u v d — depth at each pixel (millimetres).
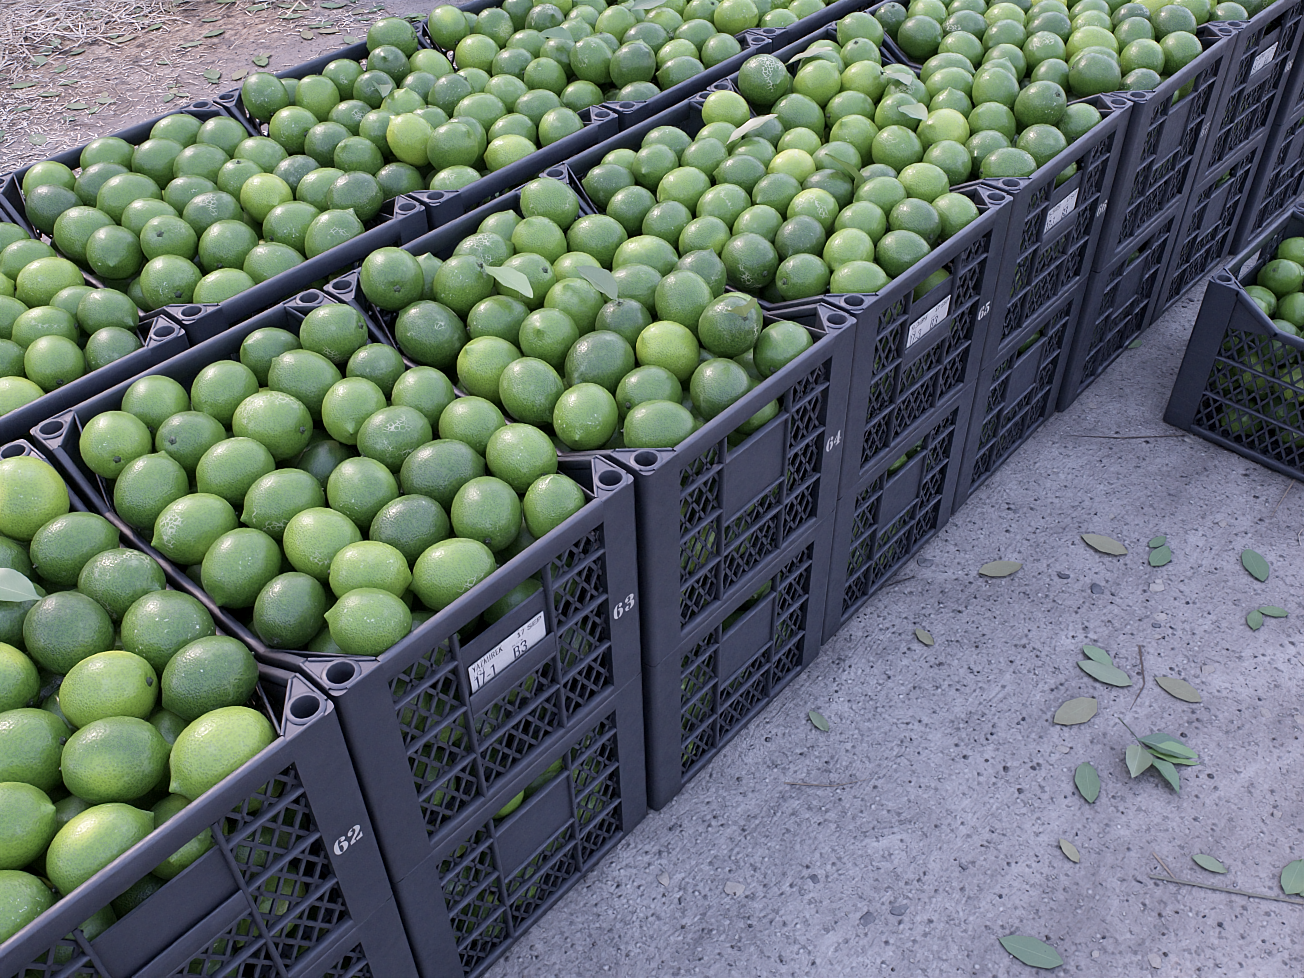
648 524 1221
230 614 1228
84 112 3211
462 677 1101
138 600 1051
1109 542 1920
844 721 1673
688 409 1352
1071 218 1791
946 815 1557
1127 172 1860
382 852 1139
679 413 1228
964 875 1493
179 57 3484
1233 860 1502
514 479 1193
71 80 3364
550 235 1493
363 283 1407
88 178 1649
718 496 1318
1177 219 2186
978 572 1883
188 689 978
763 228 1529
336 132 1738
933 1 2052
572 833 1433
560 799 1366
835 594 1717
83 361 1353
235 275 1448
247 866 987
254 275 1488
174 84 3332
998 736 1650
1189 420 2108
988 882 1486
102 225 1568
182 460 1220
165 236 1504
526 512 1151
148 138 1805
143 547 1176
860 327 1399
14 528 1135
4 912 838
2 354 1335
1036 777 1599
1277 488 2014
